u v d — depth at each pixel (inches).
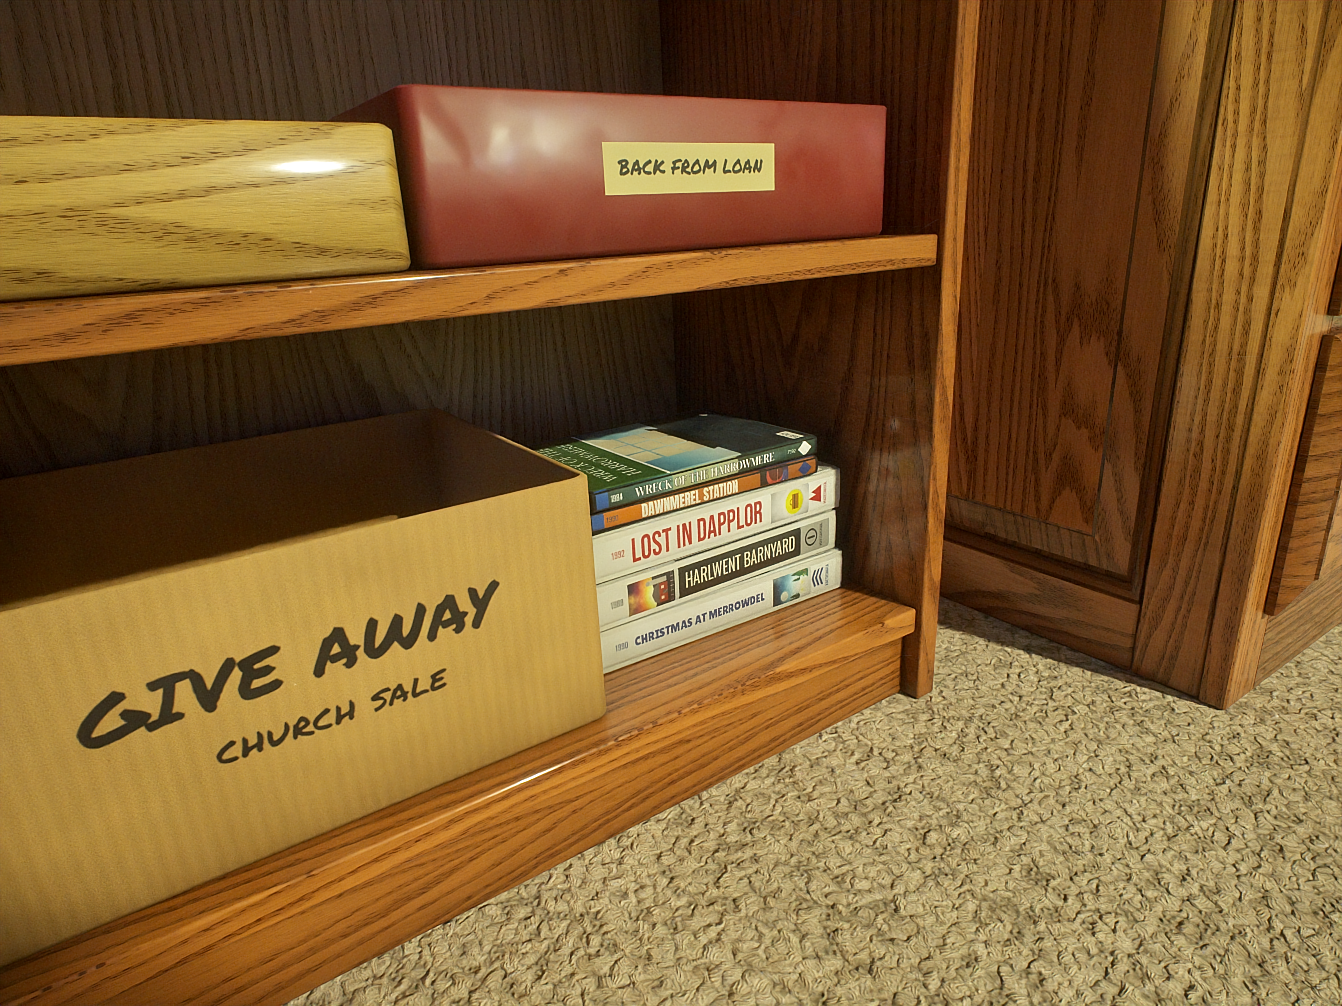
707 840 19.43
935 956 16.15
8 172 10.99
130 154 11.67
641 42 27.00
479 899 17.80
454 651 16.45
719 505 21.85
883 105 20.80
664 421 25.95
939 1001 15.23
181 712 13.80
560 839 18.69
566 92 15.06
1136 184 22.08
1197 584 23.09
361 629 15.24
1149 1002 15.02
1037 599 27.46
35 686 12.53
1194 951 15.99
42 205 11.27
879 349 22.68
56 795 13.05
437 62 23.62
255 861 15.22
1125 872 17.93
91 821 13.44
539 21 24.97
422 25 23.16
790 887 17.96
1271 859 18.09
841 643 22.11
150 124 11.72
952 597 30.41
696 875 18.42
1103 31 21.89
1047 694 24.50
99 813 13.48
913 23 19.59
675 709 19.41
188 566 21.78
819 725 23.08
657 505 20.77
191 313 11.78
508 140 14.65
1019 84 24.07
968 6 18.70
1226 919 16.65
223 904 14.37
